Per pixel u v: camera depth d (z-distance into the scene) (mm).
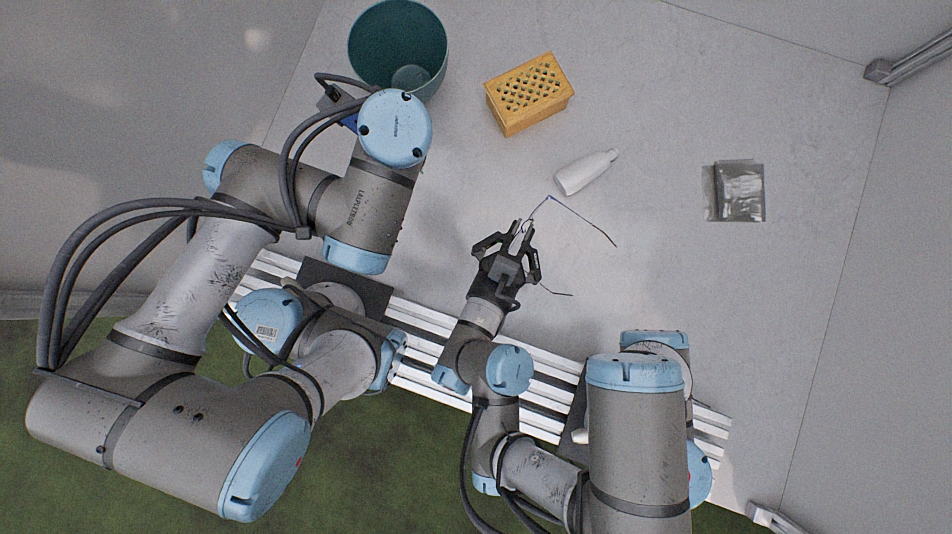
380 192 319
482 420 449
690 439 472
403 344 516
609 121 757
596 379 289
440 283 726
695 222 735
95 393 250
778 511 671
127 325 273
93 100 459
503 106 695
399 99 296
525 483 378
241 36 626
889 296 620
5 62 377
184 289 292
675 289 722
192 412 255
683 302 719
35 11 385
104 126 480
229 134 671
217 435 249
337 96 423
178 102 562
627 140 753
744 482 685
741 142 751
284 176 316
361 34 677
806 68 766
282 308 472
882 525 522
